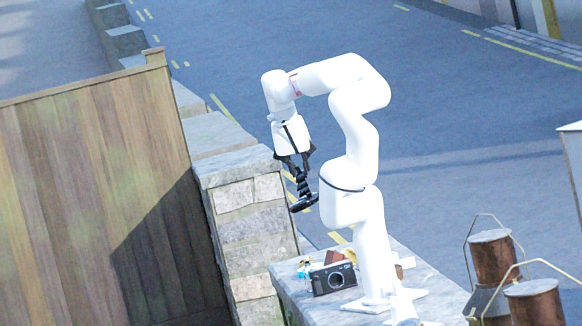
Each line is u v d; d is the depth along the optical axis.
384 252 4.469
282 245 8.371
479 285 3.295
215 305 8.968
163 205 8.883
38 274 8.820
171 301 8.937
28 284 8.827
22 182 8.770
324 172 4.375
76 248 8.843
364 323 4.342
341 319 4.450
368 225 4.458
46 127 8.760
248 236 8.345
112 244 8.869
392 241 5.370
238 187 8.309
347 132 4.332
